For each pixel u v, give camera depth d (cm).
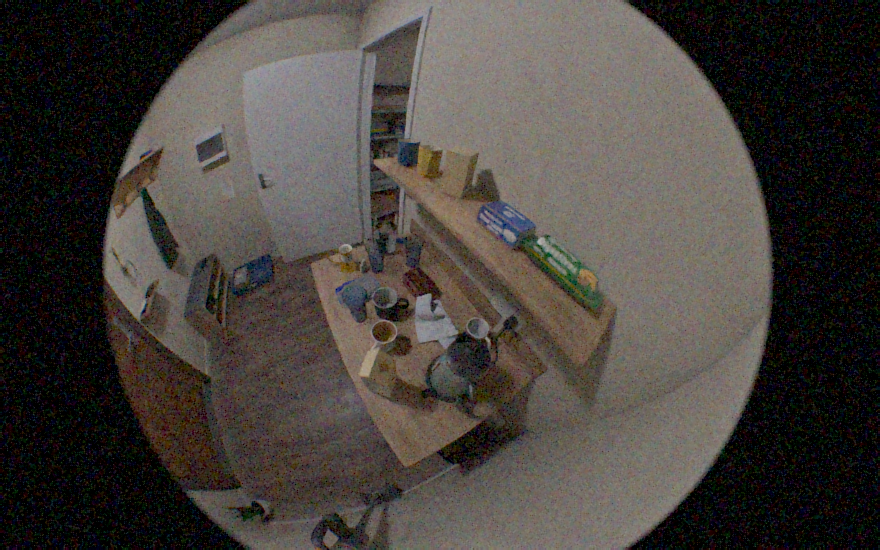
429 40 46.0
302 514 48.7
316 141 130.0
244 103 67.5
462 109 54.9
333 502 66.0
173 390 37.9
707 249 14.6
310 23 48.6
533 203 50.4
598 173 32.3
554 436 60.5
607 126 25.2
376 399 58.2
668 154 16.5
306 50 71.2
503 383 67.4
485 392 64.6
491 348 76.7
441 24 37.0
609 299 39.5
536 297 36.5
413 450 48.5
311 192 161.2
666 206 21.4
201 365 86.9
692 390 15.0
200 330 100.3
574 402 55.0
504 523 23.8
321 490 70.5
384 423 53.2
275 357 130.3
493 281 75.2
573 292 35.7
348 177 170.6
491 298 79.3
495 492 44.0
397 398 59.7
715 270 13.2
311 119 113.3
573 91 26.4
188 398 50.6
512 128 45.0
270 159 116.9
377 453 102.0
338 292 81.7
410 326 78.6
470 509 38.9
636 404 33.0
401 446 48.8
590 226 39.0
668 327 25.5
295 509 49.7
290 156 126.2
